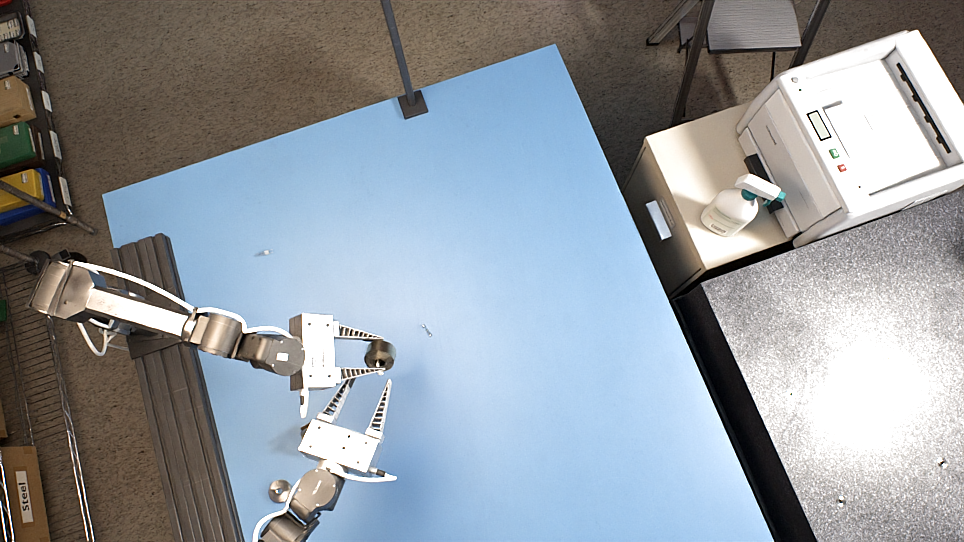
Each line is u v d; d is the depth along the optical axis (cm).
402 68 137.3
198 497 130.2
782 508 139.5
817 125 134.8
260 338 94.3
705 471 132.7
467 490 133.0
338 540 131.3
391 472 134.3
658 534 130.0
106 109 253.7
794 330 138.1
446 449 135.1
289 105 252.0
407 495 133.1
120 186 245.6
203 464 131.7
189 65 257.4
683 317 161.8
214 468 131.5
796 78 137.2
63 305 95.3
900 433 132.4
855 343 137.1
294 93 253.2
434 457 134.8
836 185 131.9
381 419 111.0
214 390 139.3
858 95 140.4
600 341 139.7
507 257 144.8
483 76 155.9
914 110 140.9
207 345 93.7
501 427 135.9
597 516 131.1
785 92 137.7
